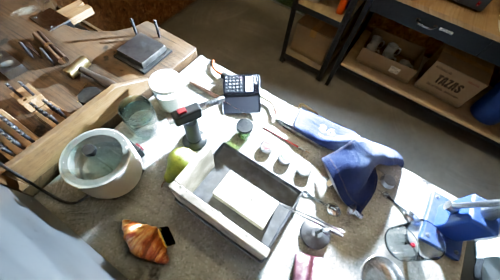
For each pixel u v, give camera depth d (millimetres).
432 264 549
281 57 2068
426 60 1990
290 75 2034
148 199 568
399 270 510
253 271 513
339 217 583
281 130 690
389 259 518
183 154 549
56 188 563
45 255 328
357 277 524
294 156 653
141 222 542
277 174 624
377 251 553
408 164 1711
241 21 2324
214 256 521
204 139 643
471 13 1246
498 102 1566
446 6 1259
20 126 574
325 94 1963
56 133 529
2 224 322
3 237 293
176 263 509
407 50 1937
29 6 826
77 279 329
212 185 593
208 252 524
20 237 324
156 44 748
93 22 1696
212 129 673
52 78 688
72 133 564
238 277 506
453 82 1660
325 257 538
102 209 549
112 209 550
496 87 1584
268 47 2178
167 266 505
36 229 388
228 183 566
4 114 586
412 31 1955
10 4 823
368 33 2101
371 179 627
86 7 854
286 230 559
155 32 814
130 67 731
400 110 1945
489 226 477
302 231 551
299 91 1957
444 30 1296
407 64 1829
